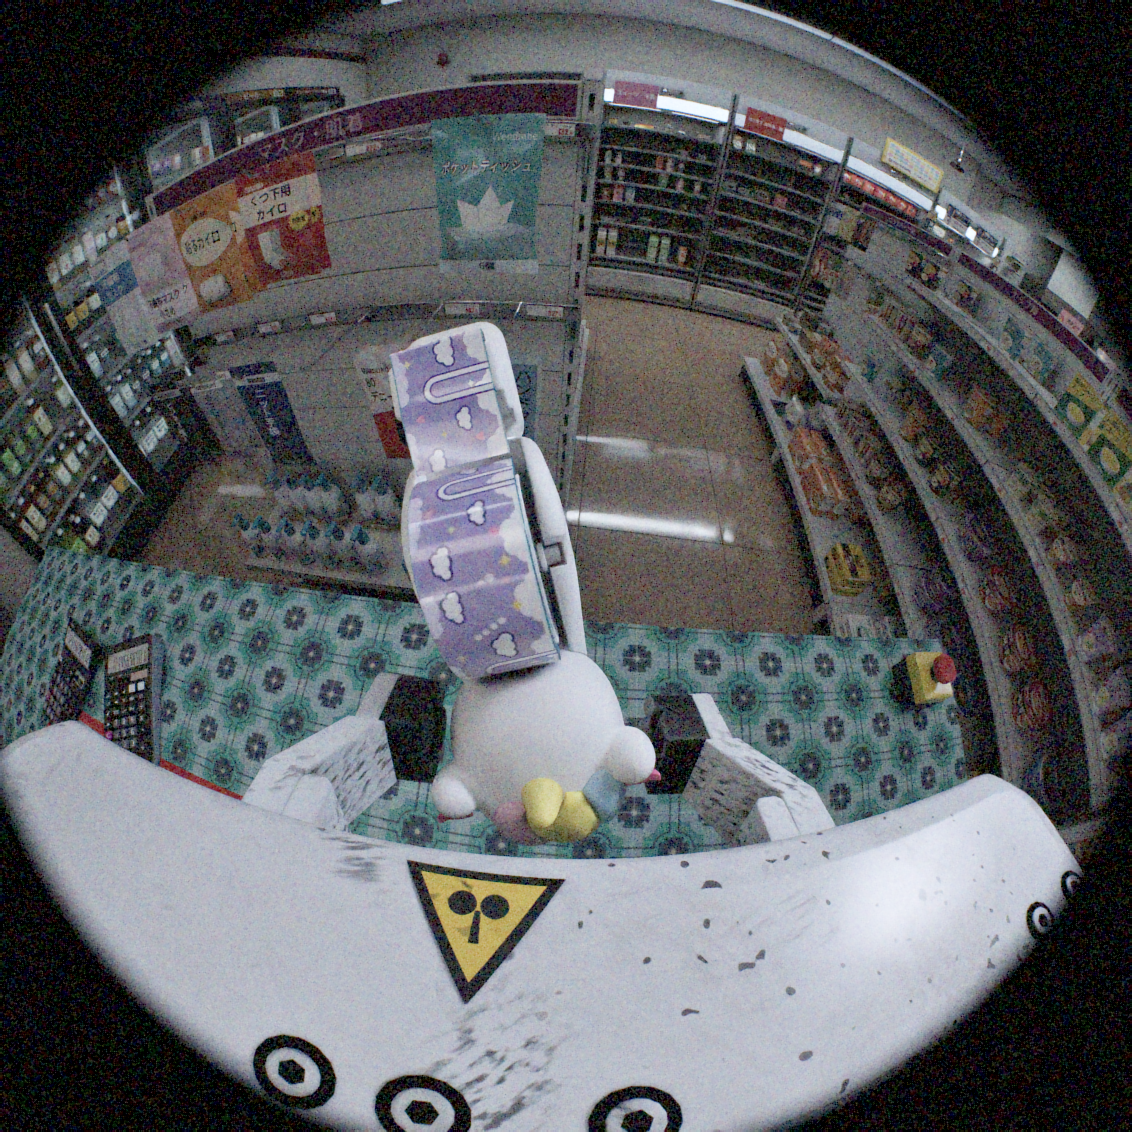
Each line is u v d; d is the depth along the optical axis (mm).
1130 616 324
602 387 2205
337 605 480
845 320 1701
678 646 477
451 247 361
